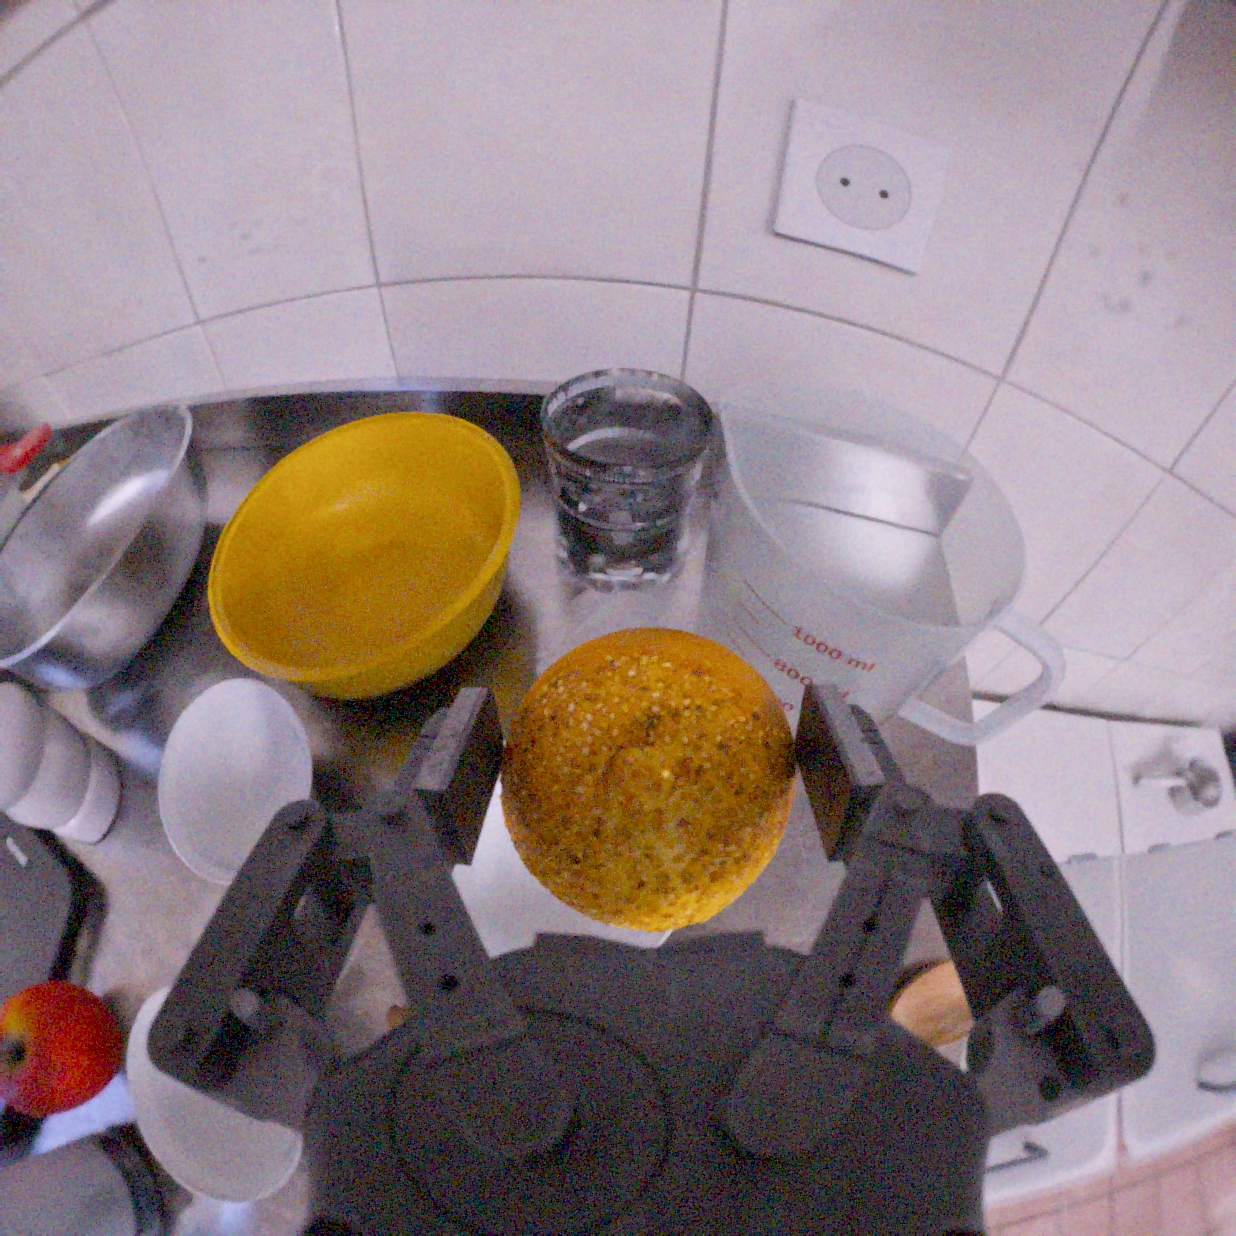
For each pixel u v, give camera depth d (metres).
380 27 0.118
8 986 0.104
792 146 0.166
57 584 0.256
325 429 0.356
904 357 0.261
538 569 0.311
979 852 0.068
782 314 0.260
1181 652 0.391
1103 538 0.315
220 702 0.205
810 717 0.114
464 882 0.188
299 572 0.290
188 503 0.255
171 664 0.260
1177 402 0.191
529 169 0.203
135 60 0.098
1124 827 0.408
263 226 0.219
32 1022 0.083
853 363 0.275
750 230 0.220
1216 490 0.221
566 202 0.220
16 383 0.308
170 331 0.286
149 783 0.214
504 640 0.285
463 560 0.303
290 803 0.080
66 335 0.264
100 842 0.184
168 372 0.324
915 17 0.093
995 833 0.067
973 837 0.071
